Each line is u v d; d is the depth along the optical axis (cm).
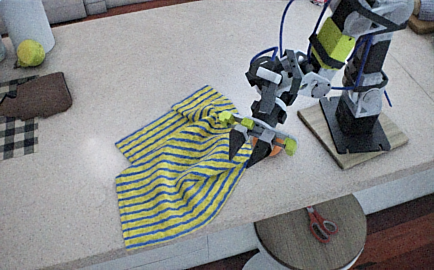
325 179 86.3
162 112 100.5
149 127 96.6
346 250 106.7
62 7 283.5
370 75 79.0
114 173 88.2
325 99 99.7
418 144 92.4
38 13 109.8
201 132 90.4
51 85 104.2
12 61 115.9
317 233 110.4
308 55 78.3
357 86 80.3
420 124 96.6
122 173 86.2
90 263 77.4
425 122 97.1
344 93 91.2
